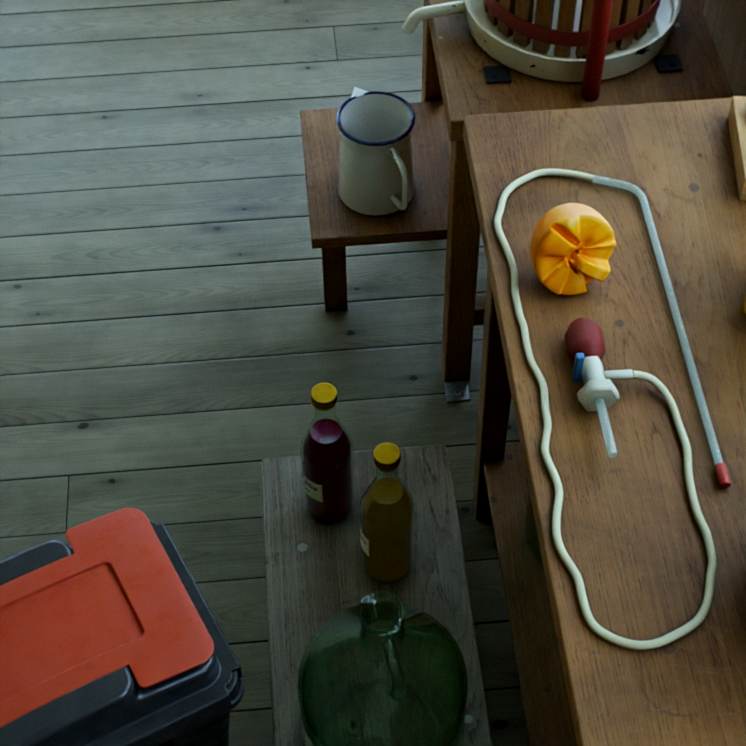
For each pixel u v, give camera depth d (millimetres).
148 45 3087
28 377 2540
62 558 1723
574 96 2075
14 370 2550
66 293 2659
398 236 2303
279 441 2450
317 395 1858
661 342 1561
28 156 2882
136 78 3023
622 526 1420
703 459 1467
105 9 3163
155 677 1629
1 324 2615
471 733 1846
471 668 1902
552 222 1559
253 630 2231
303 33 3106
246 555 2314
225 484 2397
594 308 1592
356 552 2011
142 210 2787
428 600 1964
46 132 2924
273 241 2733
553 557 1399
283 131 2919
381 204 2302
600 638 1345
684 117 1779
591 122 1775
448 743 1702
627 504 1435
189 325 2609
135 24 3131
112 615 1684
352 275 2678
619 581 1382
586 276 1598
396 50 3069
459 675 1682
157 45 3087
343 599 1966
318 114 2470
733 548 1403
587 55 2014
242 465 2420
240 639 2222
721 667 1326
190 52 3072
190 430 2466
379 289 2657
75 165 2865
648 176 1717
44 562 1719
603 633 1340
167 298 2649
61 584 1708
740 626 1351
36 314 2628
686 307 1591
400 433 2457
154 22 3134
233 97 2983
